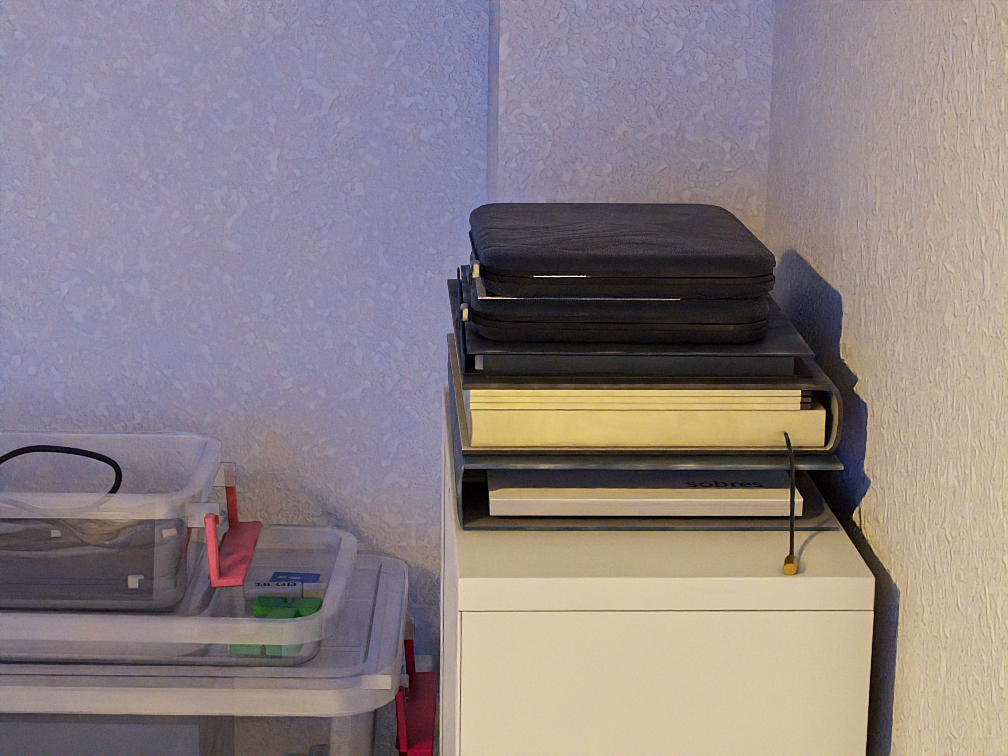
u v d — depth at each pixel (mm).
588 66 1360
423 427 1580
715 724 1009
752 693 1006
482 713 1002
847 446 1133
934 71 952
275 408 1572
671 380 1065
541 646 996
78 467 1575
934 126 952
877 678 1061
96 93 1513
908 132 1000
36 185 1526
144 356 1558
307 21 1508
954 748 914
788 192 1307
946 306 930
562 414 1063
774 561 1016
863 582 996
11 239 1534
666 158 1376
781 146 1331
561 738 1007
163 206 1533
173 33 1506
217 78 1514
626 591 991
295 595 1454
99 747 1355
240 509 1588
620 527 1057
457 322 1074
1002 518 843
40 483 1576
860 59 1105
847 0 1137
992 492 857
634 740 1009
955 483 914
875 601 1066
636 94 1365
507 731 1005
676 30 1357
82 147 1521
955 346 915
